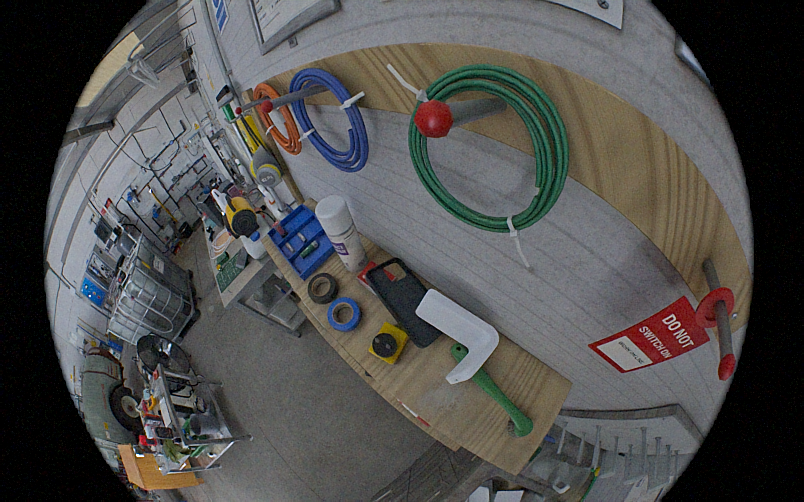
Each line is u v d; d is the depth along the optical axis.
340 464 1.004
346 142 0.251
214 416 0.942
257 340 1.601
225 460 0.835
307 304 0.385
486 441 0.223
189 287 1.822
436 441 0.991
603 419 0.185
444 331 0.311
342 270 0.421
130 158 0.935
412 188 0.233
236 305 0.937
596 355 0.165
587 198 0.097
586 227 0.109
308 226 0.496
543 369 0.271
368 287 0.375
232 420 1.126
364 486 0.890
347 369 1.449
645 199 0.052
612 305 0.119
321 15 0.093
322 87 0.156
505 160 0.129
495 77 0.067
